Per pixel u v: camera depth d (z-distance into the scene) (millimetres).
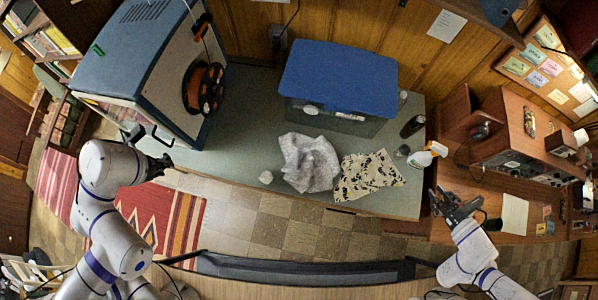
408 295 782
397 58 851
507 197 843
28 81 1410
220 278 818
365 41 815
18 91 1256
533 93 650
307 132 948
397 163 907
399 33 723
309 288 807
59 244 1353
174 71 600
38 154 1671
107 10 690
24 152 1518
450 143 947
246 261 1325
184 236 1495
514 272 1313
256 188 874
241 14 805
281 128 953
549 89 573
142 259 341
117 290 499
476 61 693
